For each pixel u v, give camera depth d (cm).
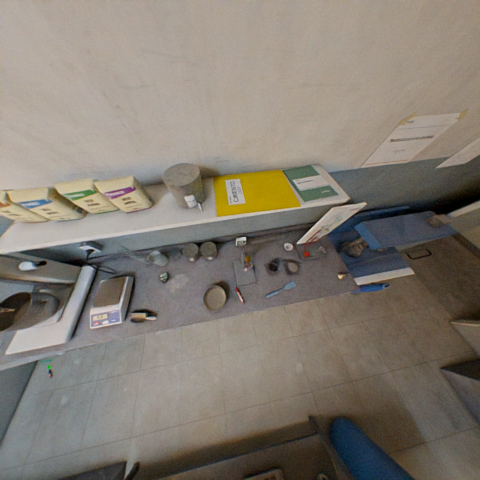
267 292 92.4
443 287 171.9
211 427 117.2
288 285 93.7
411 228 86.2
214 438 114.1
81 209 46.0
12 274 67.3
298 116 43.2
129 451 111.6
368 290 151.2
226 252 108.7
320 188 51.5
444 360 136.3
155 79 31.4
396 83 40.0
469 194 120.2
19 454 111.9
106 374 136.2
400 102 44.7
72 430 118.0
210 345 146.5
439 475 102.8
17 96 30.2
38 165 42.7
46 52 26.1
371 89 40.2
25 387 132.2
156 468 107.0
